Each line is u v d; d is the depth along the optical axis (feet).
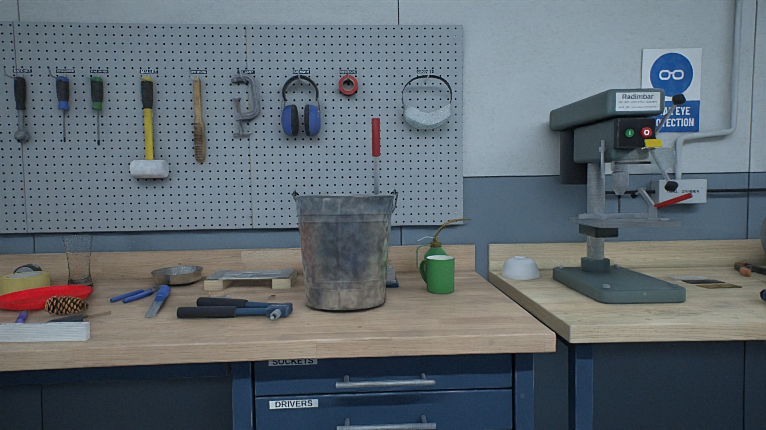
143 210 5.279
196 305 4.132
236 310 3.722
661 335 3.464
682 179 5.531
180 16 5.253
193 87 5.159
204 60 5.214
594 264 4.716
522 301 4.411
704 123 5.573
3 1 5.170
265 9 5.287
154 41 5.181
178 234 5.388
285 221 5.353
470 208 5.514
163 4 5.238
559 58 5.458
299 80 5.269
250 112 5.199
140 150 5.240
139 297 4.375
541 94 5.473
